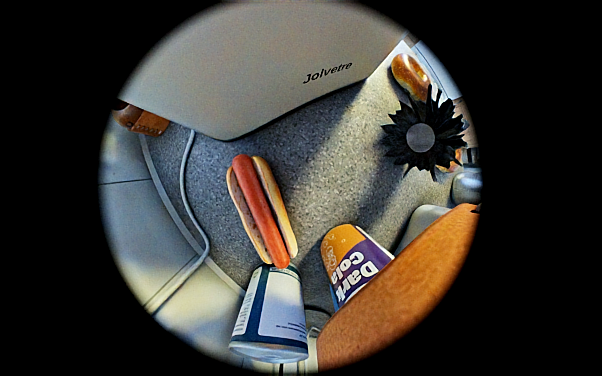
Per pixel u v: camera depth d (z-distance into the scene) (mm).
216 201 139
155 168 133
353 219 142
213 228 143
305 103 112
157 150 130
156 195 125
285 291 98
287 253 118
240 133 109
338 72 77
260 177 109
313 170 135
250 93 62
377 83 121
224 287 138
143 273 56
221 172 135
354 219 142
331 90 107
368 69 85
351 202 140
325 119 129
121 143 83
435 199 141
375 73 119
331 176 136
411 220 131
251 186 99
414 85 98
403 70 95
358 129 130
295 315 74
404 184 138
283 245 114
